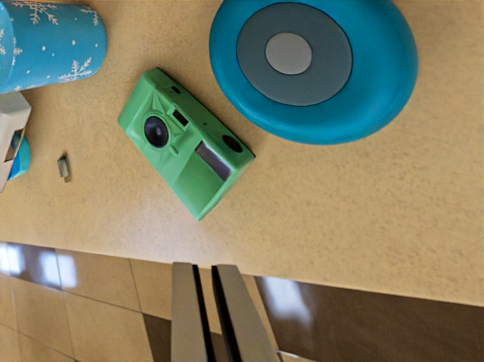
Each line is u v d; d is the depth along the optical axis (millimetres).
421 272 181
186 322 78
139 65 329
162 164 261
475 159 169
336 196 209
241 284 90
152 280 1334
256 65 206
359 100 168
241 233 249
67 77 339
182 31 297
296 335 969
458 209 172
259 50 206
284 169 231
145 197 314
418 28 187
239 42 215
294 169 227
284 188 231
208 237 267
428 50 184
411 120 187
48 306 1796
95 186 362
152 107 271
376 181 196
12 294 2056
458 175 173
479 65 170
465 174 171
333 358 905
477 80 171
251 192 246
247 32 212
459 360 744
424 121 183
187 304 84
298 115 188
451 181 175
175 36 301
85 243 368
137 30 334
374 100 164
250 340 73
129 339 1397
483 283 165
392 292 188
